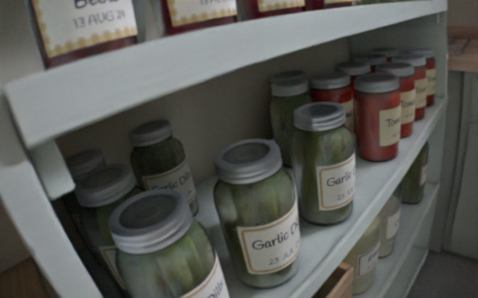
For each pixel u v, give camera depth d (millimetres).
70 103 135
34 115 123
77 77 135
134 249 226
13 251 398
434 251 1180
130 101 158
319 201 425
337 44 986
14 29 364
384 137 558
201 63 187
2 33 352
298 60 842
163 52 167
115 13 190
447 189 1052
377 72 646
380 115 542
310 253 400
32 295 332
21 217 129
